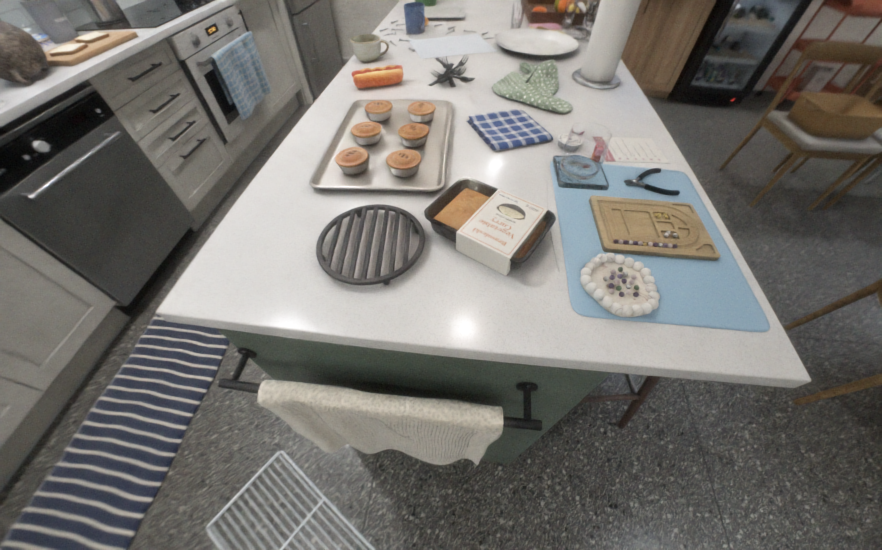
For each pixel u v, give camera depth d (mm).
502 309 478
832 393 1122
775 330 448
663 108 2793
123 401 1282
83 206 1232
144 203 1487
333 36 2963
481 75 995
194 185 1790
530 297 490
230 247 562
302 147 754
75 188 1197
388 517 1056
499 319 468
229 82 1810
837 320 1474
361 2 2960
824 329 1446
